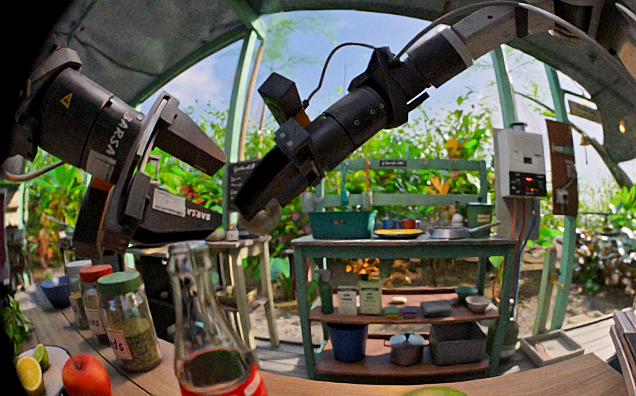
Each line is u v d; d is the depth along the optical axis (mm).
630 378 120
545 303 1436
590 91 1303
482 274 1467
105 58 729
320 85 259
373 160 1458
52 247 2020
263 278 1543
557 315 1555
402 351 1235
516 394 186
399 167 1453
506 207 1480
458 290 1432
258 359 1304
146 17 711
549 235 2994
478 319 1109
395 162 1451
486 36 173
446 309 1153
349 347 1249
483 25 164
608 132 1689
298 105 219
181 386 74
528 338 1431
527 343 1354
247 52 1502
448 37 182
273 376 235
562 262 1560
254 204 201
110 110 70
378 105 227
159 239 126
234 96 1539
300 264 1135
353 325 1470
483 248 1080
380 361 1292
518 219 1481
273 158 202
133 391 129
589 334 1357
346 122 222
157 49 1174
